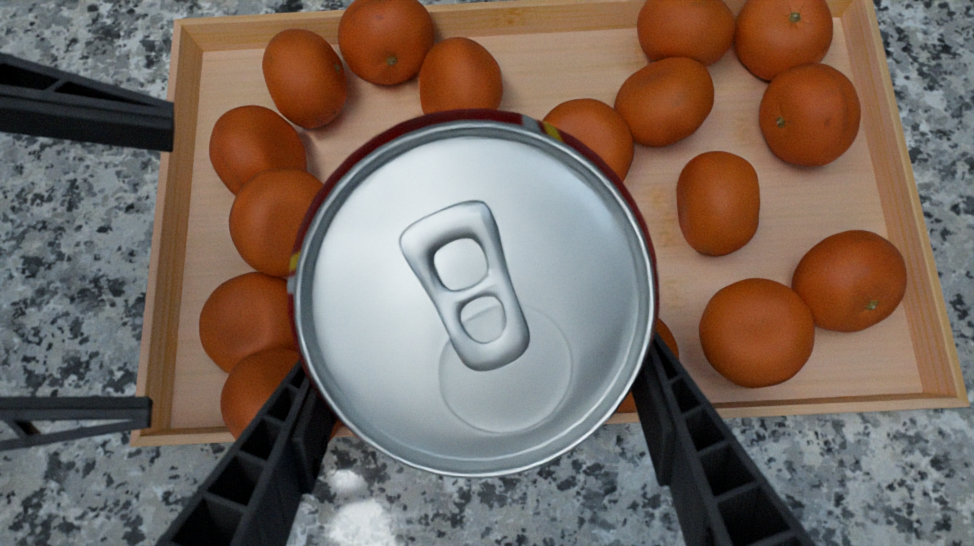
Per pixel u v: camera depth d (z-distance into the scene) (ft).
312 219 0.402
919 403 1.109
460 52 1.198
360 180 0.396
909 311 1.206
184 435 1.124
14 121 0.405
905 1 1.435
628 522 1.158
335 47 1.402
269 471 0.362
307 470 0.402
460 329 0.400
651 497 1.168
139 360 1.161
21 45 1.460
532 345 0.408
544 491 1.175
